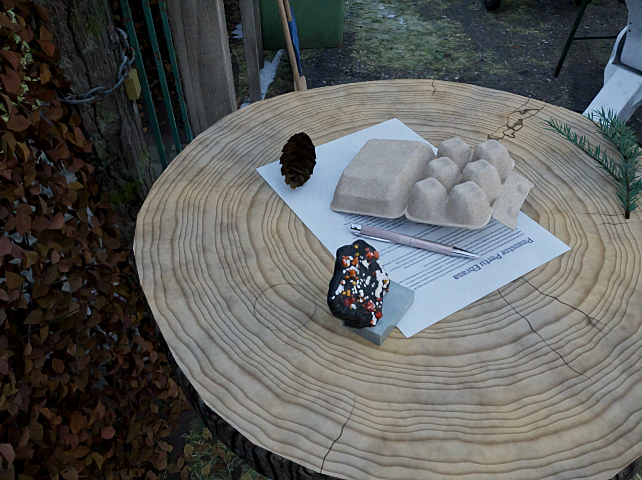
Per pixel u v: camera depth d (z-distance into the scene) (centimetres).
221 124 76.8
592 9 356.2
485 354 49.7
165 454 147.6
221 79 96.6
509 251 58.5
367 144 66.6
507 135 73.8
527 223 61.5
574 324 51.9
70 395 100.7
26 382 85.6
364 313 49.1
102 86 104.2
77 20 96.0
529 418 45.3
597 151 66.8
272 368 49.1
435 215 57.5
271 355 50.0
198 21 89.6
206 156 71.5
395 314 50.8
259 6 304.3
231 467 150.1
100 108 107.4
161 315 53.4
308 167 65.9
